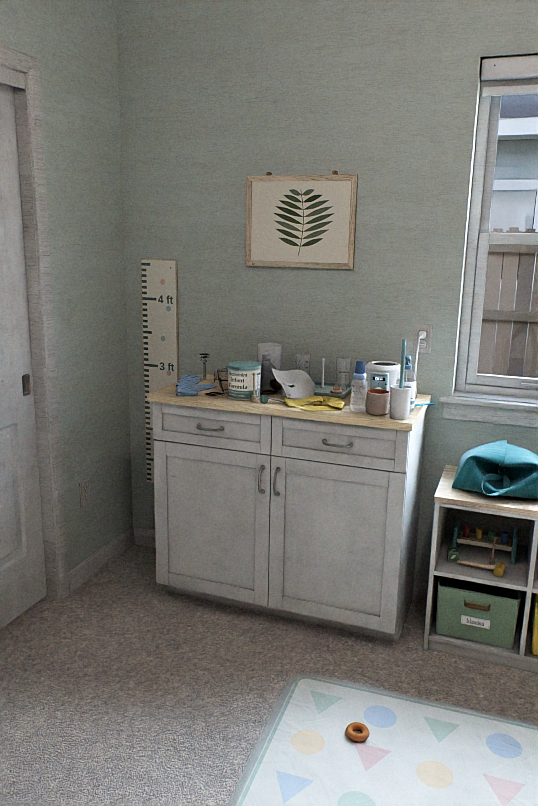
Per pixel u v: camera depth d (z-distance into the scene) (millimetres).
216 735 2108
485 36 2381
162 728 2134
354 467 2412
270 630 2672
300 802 1854
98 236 2879
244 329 2947
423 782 1929
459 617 2500
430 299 2641
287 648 2557
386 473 2375
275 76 2667
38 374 2645
